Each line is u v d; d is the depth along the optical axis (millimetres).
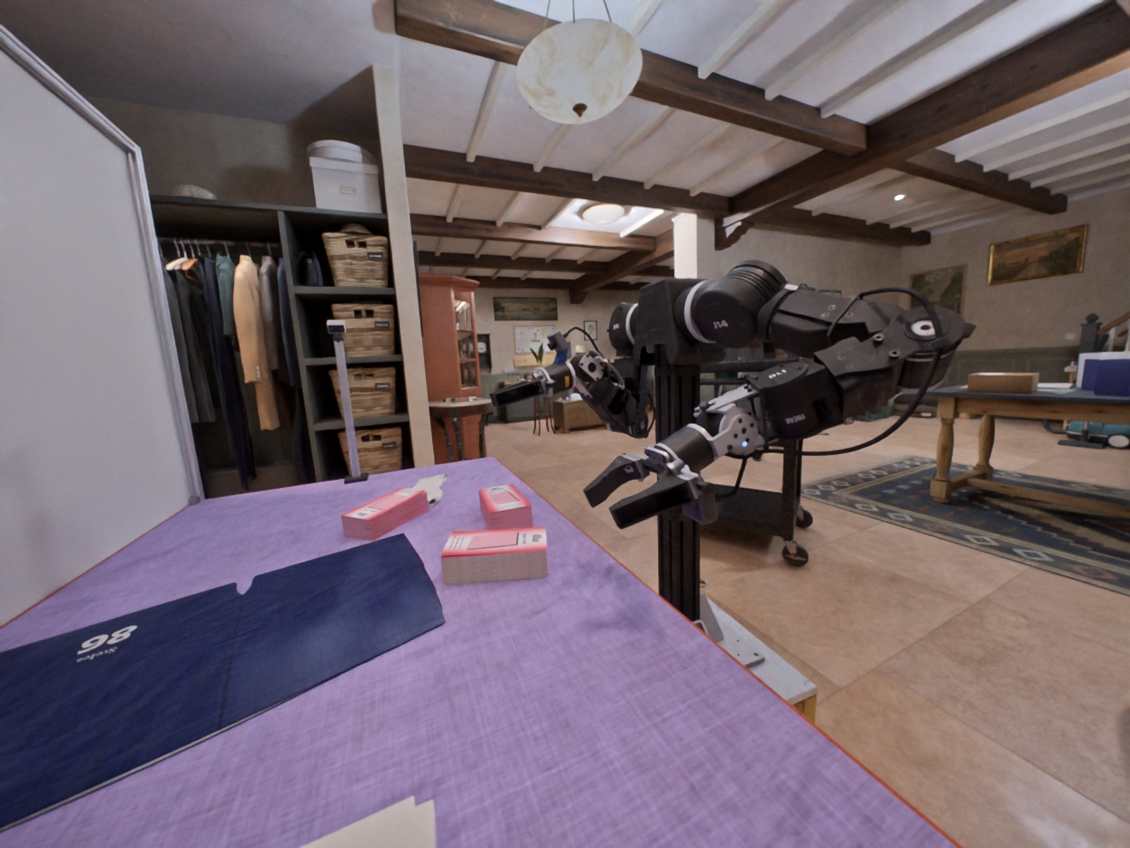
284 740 311
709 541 2203
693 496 384
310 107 2176
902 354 376
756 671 728
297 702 348
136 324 819
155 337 881
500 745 299
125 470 738
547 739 302
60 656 418
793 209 4389
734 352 4726
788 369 442
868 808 242
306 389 2006
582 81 1318
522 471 3896
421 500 798
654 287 671
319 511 848
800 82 2331
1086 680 1153
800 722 302
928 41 2046
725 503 2265
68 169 673
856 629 1440
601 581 517
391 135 1959
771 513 2085
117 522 702
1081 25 1913
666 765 277
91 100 1972
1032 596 1553
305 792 271
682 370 687
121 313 775
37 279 590
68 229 661
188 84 1940
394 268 2034
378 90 1914
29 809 262
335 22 1655
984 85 2259
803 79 2306
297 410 2108
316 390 2208
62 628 472
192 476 954
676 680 350
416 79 2143
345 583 542
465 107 2403
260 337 2039
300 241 2214
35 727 328
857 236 5069
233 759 297
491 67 2090
